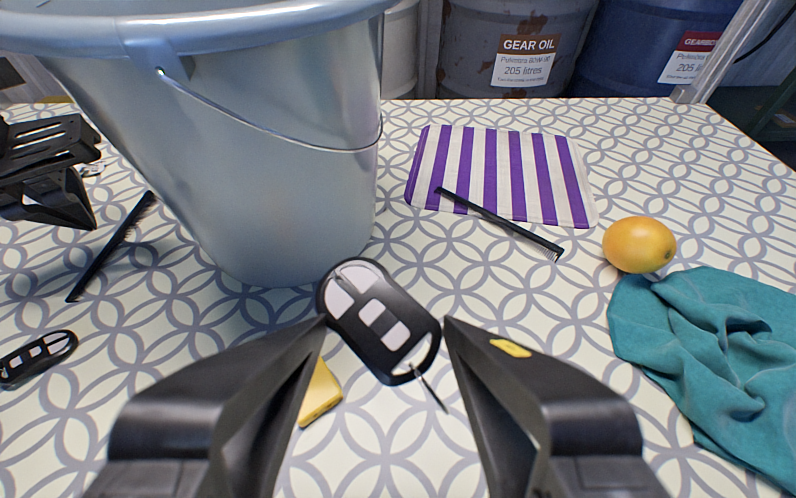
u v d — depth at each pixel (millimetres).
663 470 265
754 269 397
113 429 63
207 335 342
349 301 141
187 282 385
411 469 266
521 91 1331
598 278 388
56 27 149
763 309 355
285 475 263
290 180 256
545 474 67
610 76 1429
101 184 504
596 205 472
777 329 336
